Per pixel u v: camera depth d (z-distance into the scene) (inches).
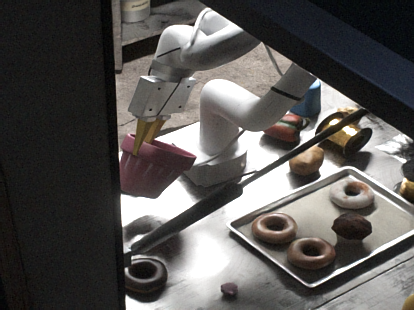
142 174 71.07
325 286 70.79
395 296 70.21
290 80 70.13
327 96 89.85
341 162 82.22
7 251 38.01
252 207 77.38
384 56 24.86
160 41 66.59
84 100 35.07
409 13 26.77
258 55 153.49
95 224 41.45
